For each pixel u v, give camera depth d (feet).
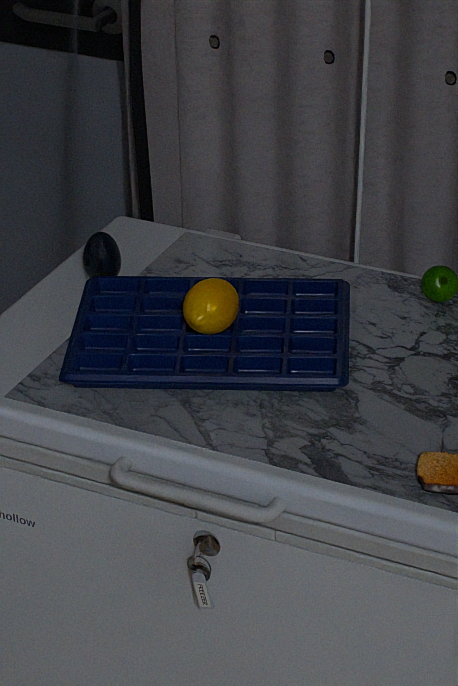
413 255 7.067
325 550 5.650
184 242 7.000
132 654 6.287
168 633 6.153
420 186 6.912
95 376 6.000
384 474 5.583
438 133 6.806
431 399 5.960
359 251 7.179
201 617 6.044
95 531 6.075
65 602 6.314
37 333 6.404
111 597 6.195
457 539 5.358
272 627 5.916
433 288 6.445
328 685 5.928
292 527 5.635
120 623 6.238
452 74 6.669
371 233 7.144
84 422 5.884
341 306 6.374
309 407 5.932
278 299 6.438
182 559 5.953
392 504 5.448
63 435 5.889
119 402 5.983
